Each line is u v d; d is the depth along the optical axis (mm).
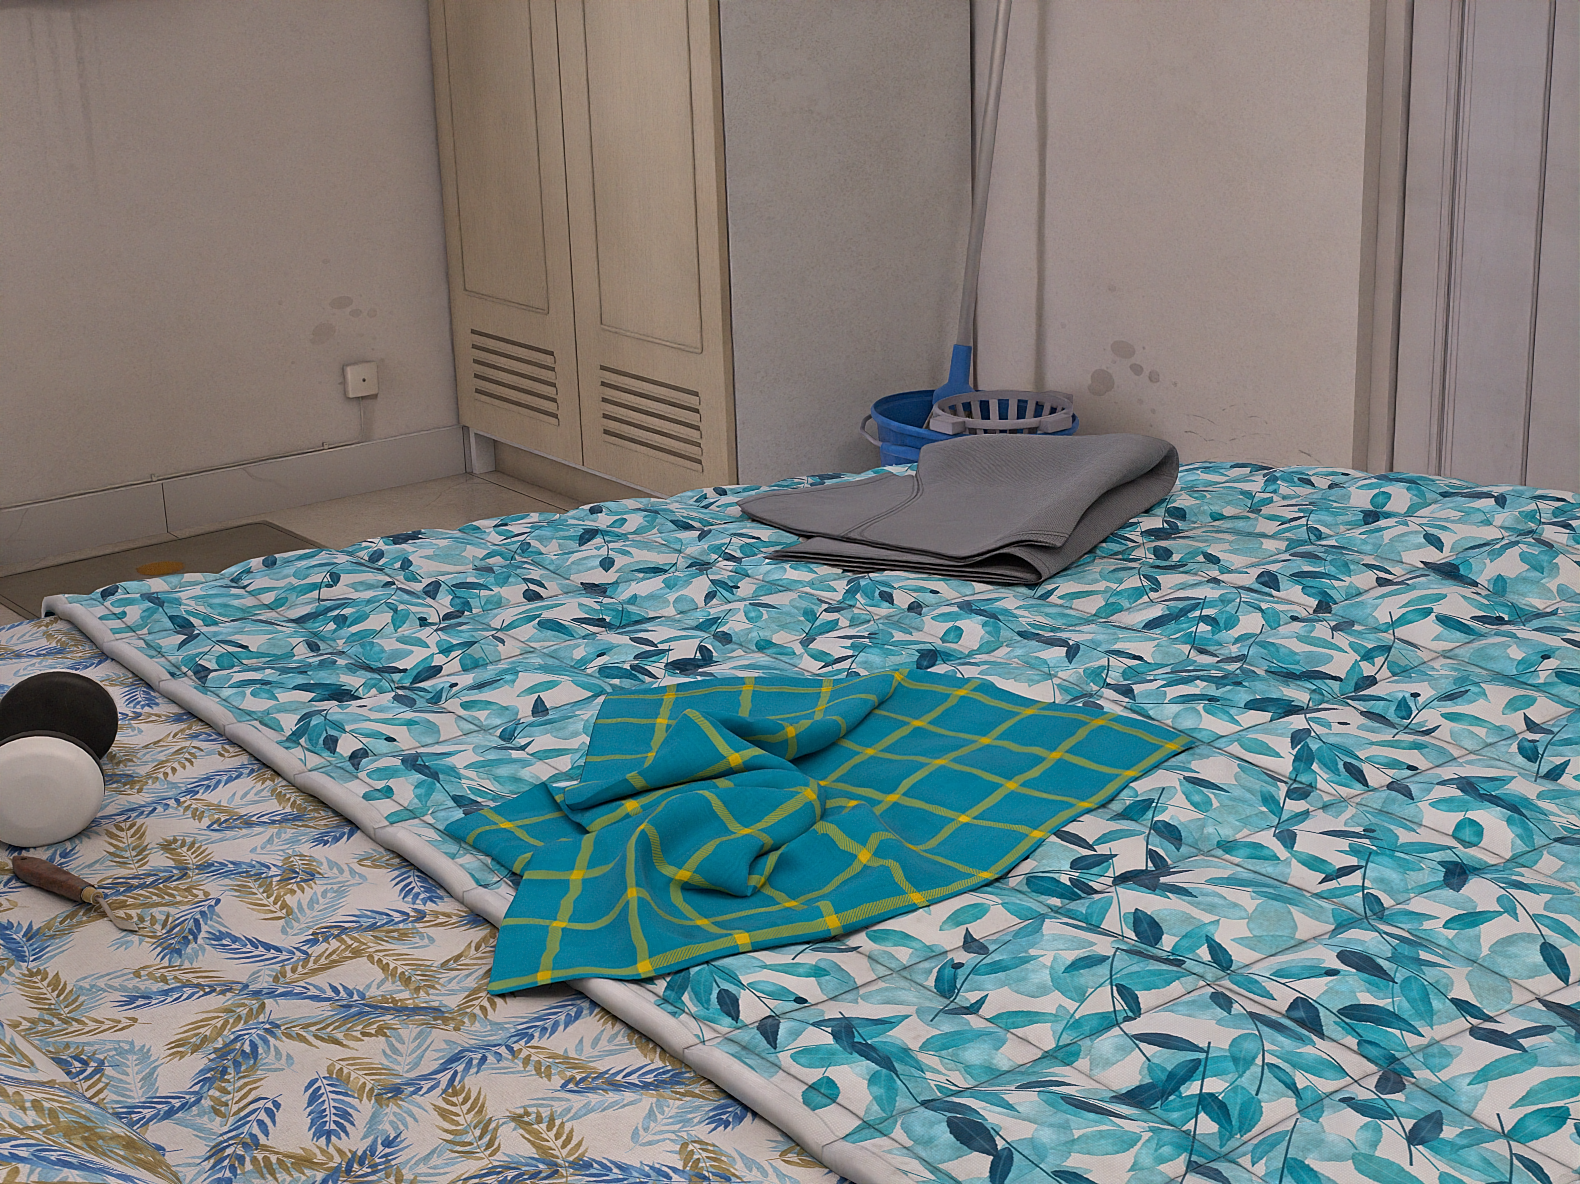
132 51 3883
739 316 3632
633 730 1598
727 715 1466
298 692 1695
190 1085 1169
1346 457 3339
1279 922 1287
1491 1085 1114
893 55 3700
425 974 1282
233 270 4077
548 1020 1226
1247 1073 1129
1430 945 1259
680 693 1668
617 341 3876
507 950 1282
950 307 3889
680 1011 1211
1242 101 3360
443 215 4300
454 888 1371
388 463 4335
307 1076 1175
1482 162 3101
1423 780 1464
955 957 1266
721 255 3587
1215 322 3492
